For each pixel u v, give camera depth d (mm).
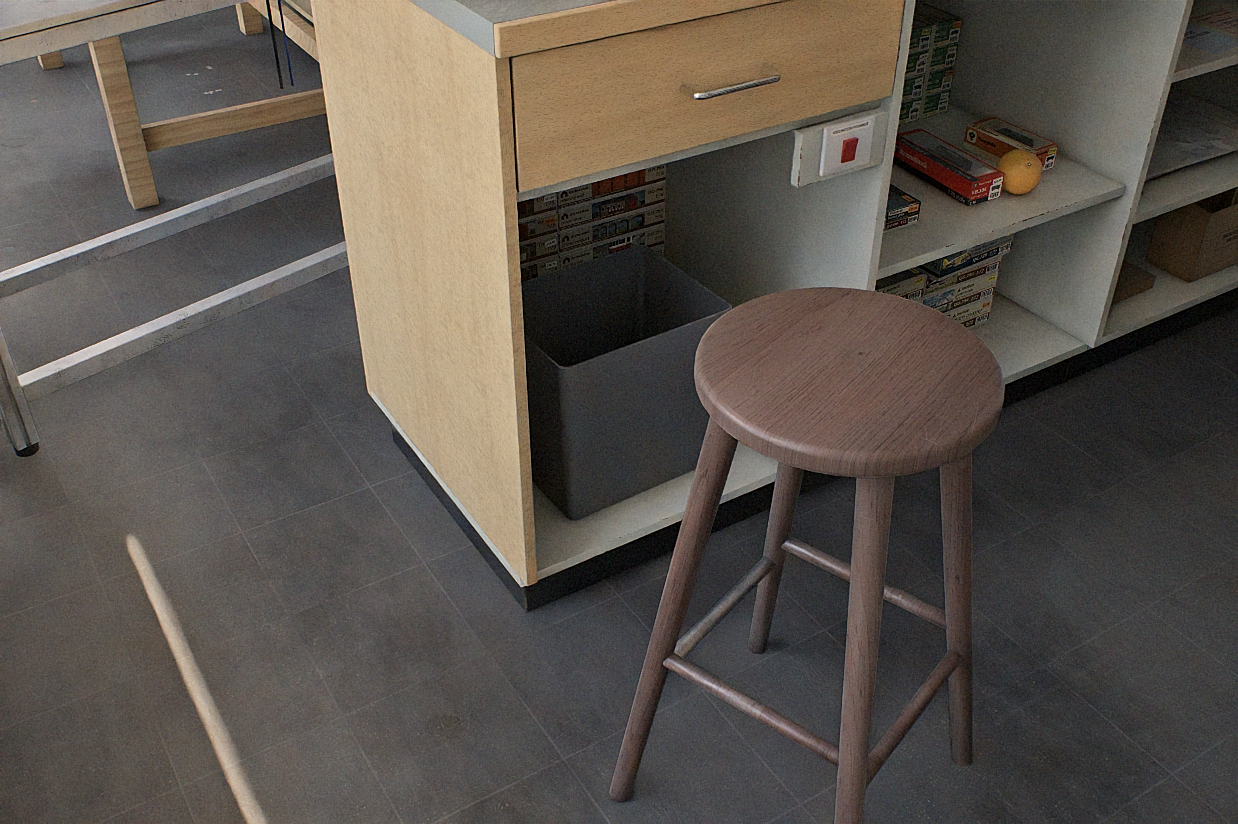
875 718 1696
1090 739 1668
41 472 2129
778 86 1528
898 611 1864
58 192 3022
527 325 1897
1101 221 2158
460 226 1533
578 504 1843
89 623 1837
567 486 1818
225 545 1979
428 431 1928
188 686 1738
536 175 1400
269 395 2320
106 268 2714
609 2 1331
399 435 2157
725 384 1197
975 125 2183
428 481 2090
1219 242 2444
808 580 1918
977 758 1642
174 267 2718
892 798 1589
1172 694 1733
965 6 2271
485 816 1565
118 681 1745
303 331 2504
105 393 2323
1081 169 2141
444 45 1399
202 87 3589
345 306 2585
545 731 1676
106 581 1910
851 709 1269
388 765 1629
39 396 2132
